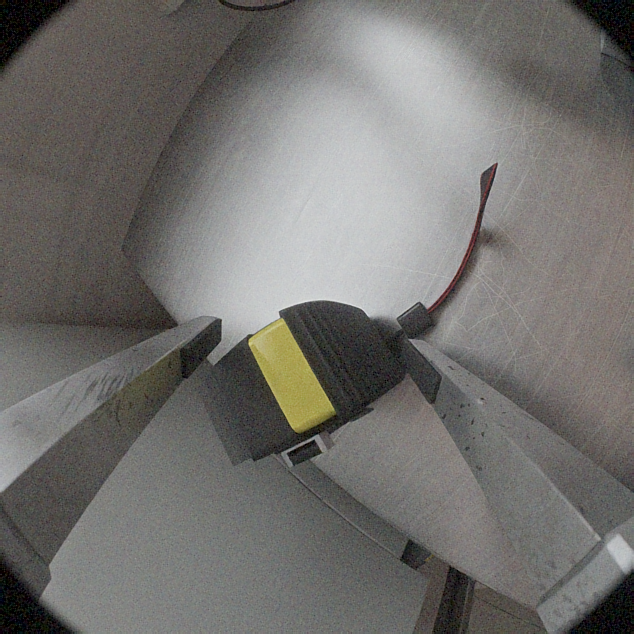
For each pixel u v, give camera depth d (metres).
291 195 0.171
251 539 0.169
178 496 0.173
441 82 0.125
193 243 0.217
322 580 0.156
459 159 0.122
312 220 0.162
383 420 0.134
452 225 0.124
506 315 0.110
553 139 0.096
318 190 0.161
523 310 0.106
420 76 0.131
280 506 0.215
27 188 0.181
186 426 0.247
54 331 0.233
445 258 0.125
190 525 0.155
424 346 0.096
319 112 0.165
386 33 0.143
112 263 0.320
